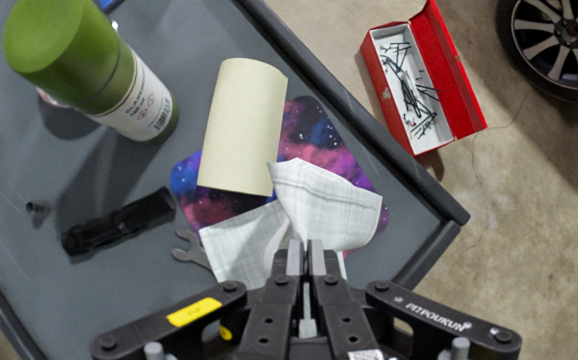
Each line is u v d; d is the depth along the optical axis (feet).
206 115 1.062
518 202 4.649
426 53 4.359
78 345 0.639
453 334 0.281
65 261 0.733
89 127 0.914
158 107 0.852
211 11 1.191
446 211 1.135
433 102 4.372
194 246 0.891
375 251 1.066
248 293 0.346
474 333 0.279
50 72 0.418
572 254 4.592
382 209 1.121
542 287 4.272
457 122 4.098
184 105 1.050
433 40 4.287
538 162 4.982
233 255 0.920
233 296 0.312
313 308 0.388
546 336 4.000
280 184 0.530
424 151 3.982
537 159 4.996
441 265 4.035
